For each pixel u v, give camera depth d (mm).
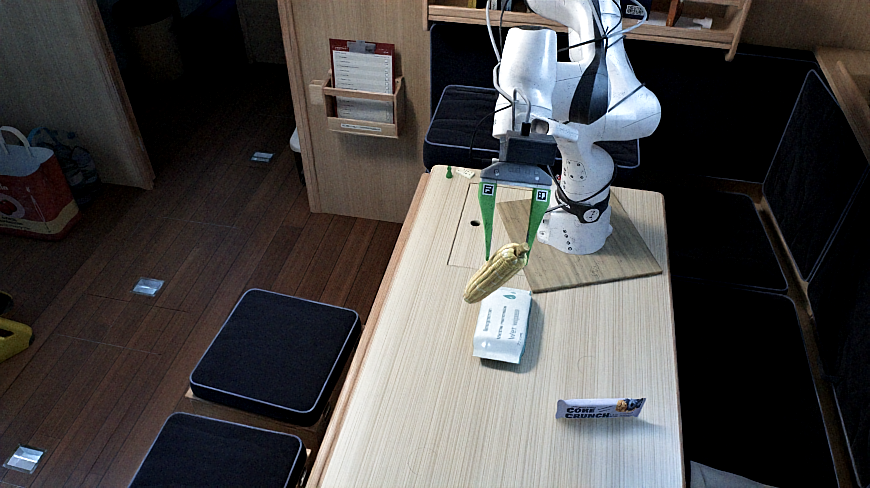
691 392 1599
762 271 1912
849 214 1606
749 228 2056
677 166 2209
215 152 3147
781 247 2123
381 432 1185
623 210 1638
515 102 974
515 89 911
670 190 2203
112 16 3440
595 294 1439
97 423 2033
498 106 998
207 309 2394
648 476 1118
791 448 1478
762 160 2126
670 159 2195
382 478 1118
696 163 2185
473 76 2146
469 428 1192
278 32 3651
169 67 3611
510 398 1239
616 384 1262
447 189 1719
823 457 1464
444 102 2022
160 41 3492
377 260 2587
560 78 1040
